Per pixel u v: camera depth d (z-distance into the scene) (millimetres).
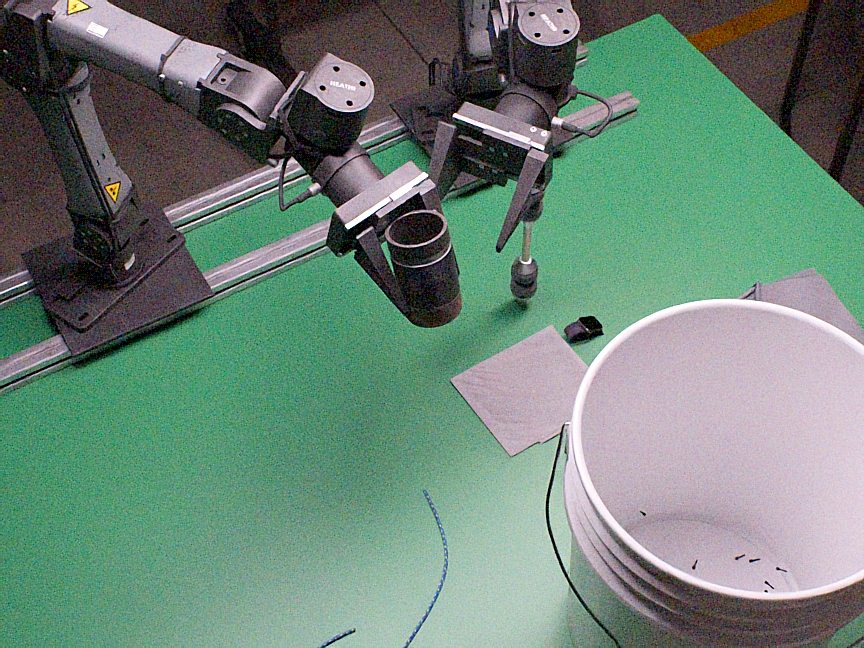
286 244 1716
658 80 1938
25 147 2970
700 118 1890
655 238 1755
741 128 1877
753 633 1118
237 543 1489
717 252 1739
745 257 1734
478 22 1664
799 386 1277
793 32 3179
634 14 3224
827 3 3242
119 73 1317
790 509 1404
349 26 3207
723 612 1076
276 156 1305
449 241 1277
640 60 1964
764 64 3112
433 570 1467
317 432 1577
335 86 1232
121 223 1559
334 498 1522
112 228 1531
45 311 1690
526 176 1293
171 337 1663
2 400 1608
